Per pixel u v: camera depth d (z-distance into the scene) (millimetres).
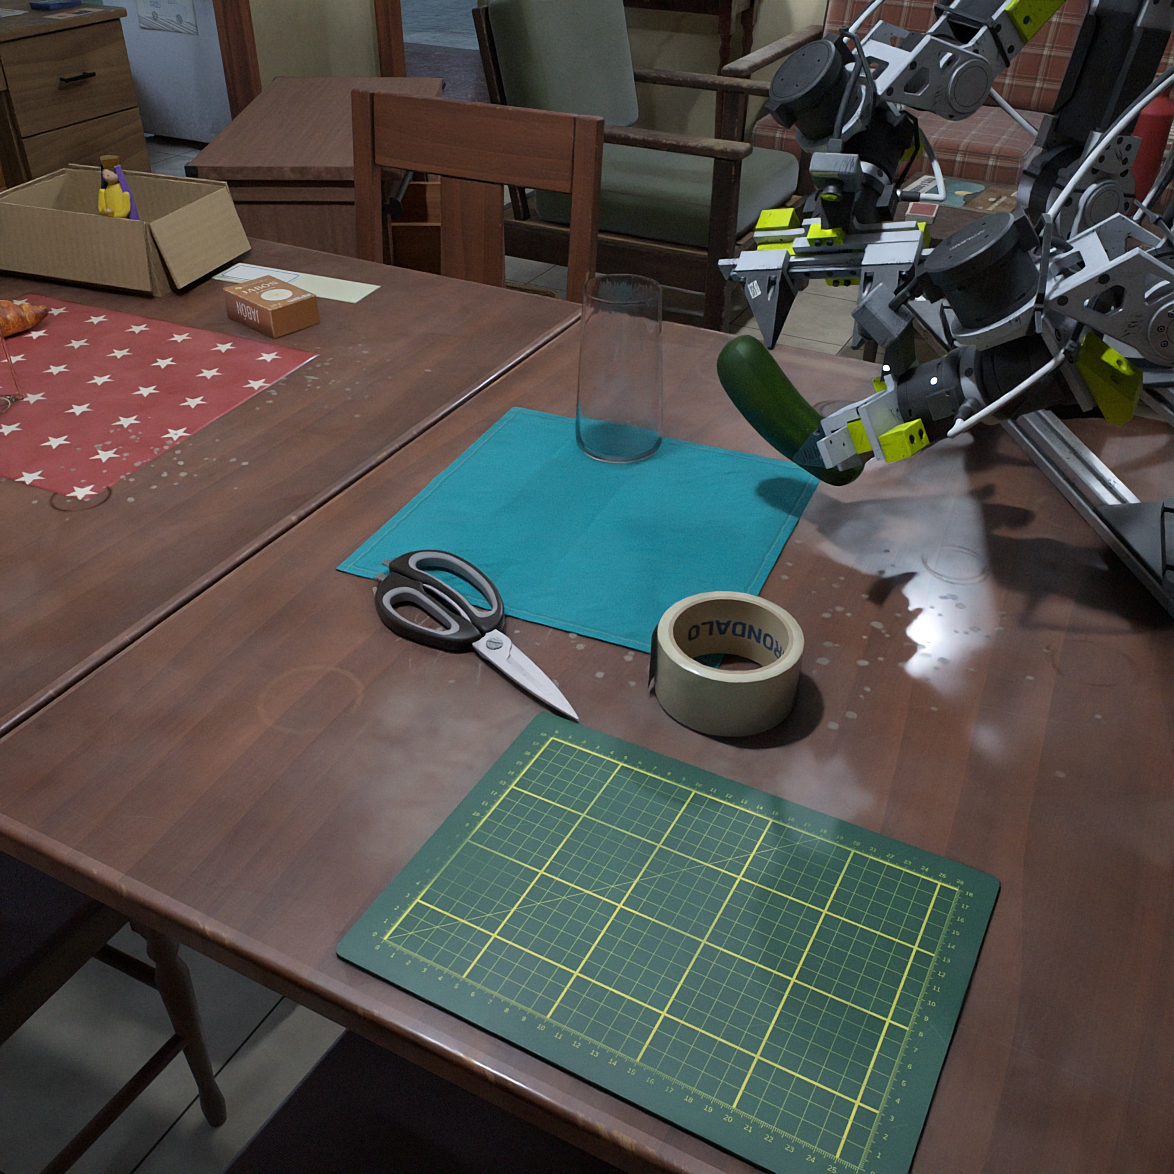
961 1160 526
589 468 1044
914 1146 528
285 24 4398
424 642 832
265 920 635
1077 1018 586
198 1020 1233
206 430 1104
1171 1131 538
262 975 619
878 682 802
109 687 795
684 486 1018
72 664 816
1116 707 781
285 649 830
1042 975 607
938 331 1211
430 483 1020
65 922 1018
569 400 1159
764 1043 571
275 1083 1381
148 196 1501
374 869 664
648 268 2960
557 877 656
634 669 813
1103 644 837
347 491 1012
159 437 1092
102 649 830
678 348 1263
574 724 761
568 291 1609
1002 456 1066
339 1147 851
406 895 645
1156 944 623
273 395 1166
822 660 821
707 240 2915
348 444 1082
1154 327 728
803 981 600
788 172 3178
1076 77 1060
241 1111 1352
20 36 2864
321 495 1006
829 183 911
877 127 985
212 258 1423
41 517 975
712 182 2756
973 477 1035
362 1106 877
